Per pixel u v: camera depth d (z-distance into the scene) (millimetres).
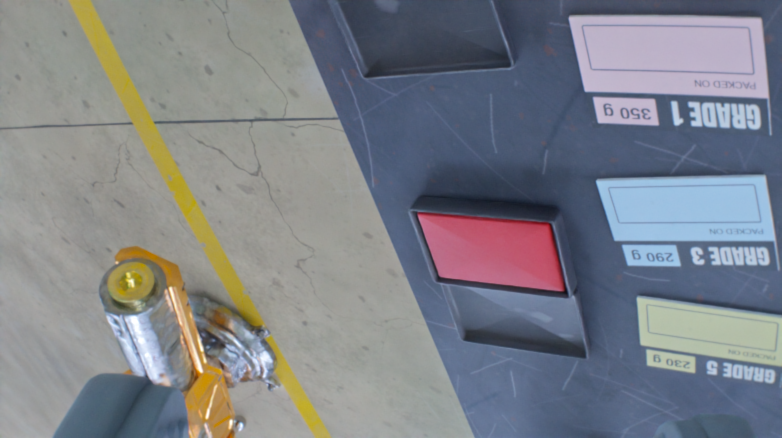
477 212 611
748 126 478
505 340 705
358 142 640
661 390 663
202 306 2592
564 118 542
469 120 579
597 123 529
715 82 471
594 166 555
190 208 2396
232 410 2741
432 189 637
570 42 504
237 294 2573
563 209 591
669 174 530
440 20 533
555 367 704
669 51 473
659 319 611
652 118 507
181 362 2309
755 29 437
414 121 602
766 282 546
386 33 559
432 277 675
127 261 2159
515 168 587
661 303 600
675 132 508
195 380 2418
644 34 474
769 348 578
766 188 499
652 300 603
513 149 577
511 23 514
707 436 90
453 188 626
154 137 2262
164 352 2223
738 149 494
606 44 490
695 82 477
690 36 460
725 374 615
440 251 654
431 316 735
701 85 476
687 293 586
